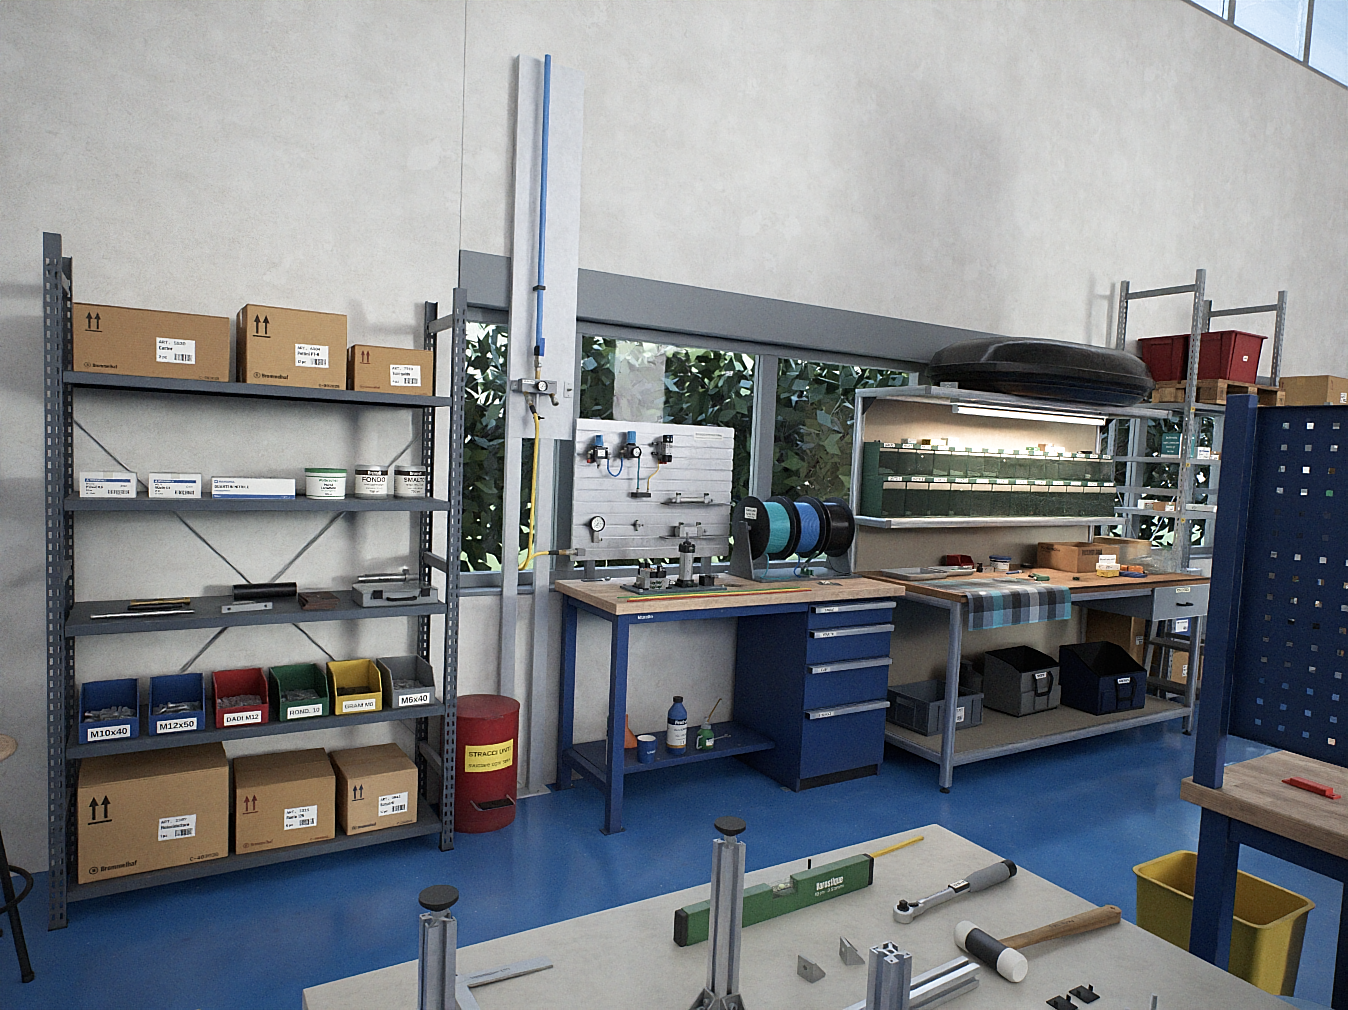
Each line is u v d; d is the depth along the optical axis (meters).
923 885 1.509
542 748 3.701
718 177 3.956
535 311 3.517
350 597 3.107
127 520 2.895
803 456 7.478
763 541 3.932
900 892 1.481
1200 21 5.754
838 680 3.846
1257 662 1.562
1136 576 4.640
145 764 2.756
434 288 3.346
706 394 7.470
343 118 3.131
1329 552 1.466
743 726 4.118
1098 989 1.230
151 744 2.620
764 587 3.748
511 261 3.472
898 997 0.860
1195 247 5.945
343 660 3.152
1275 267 6.503
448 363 3.398
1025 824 3.571
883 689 3.993
